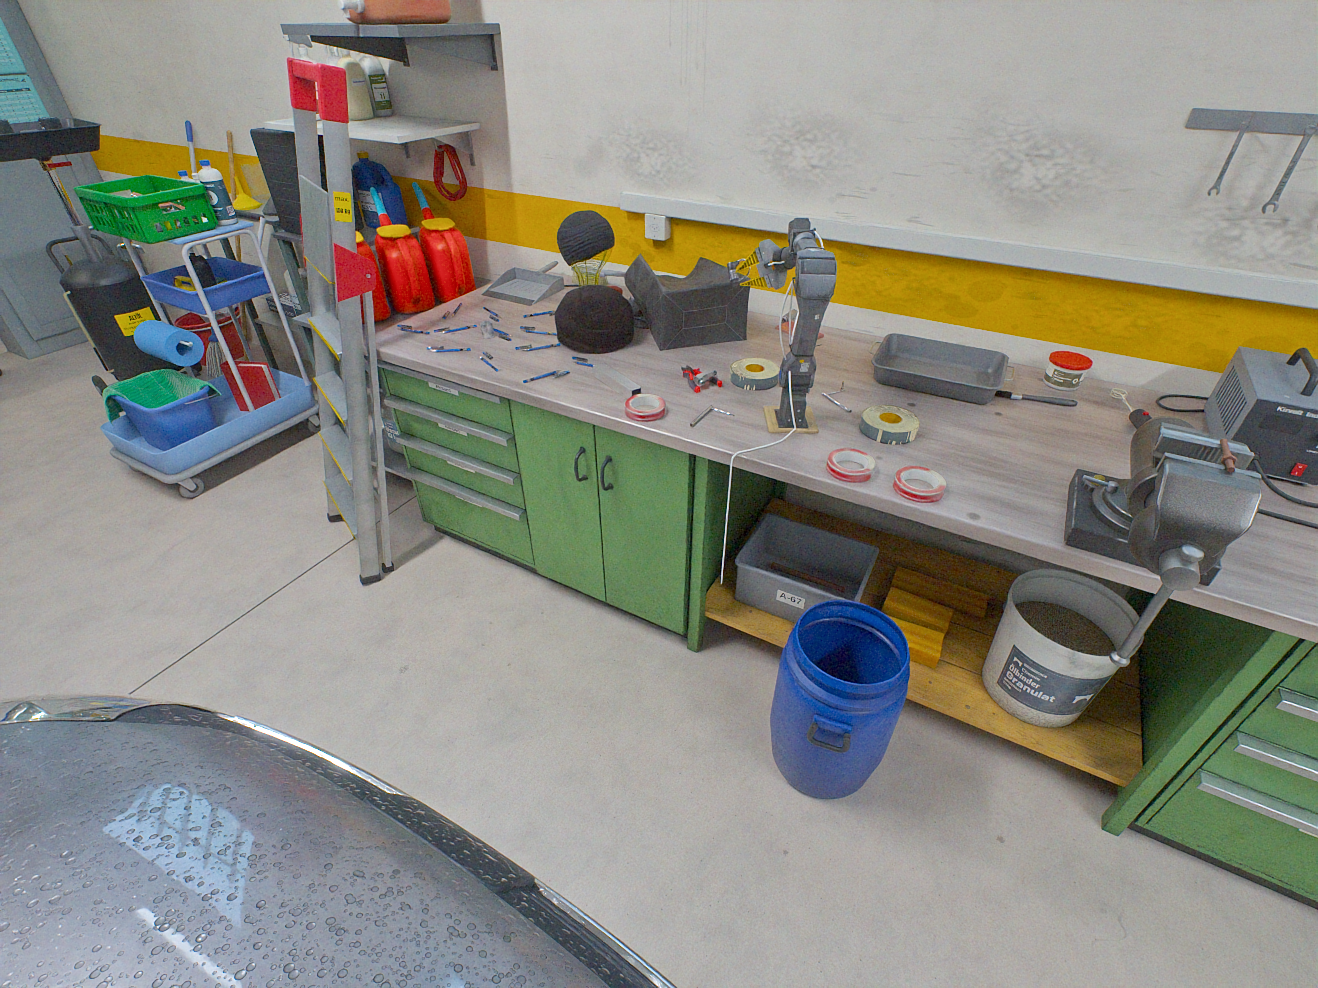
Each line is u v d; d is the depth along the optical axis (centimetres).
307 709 201.6
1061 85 161.8
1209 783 145.0
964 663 196.0
